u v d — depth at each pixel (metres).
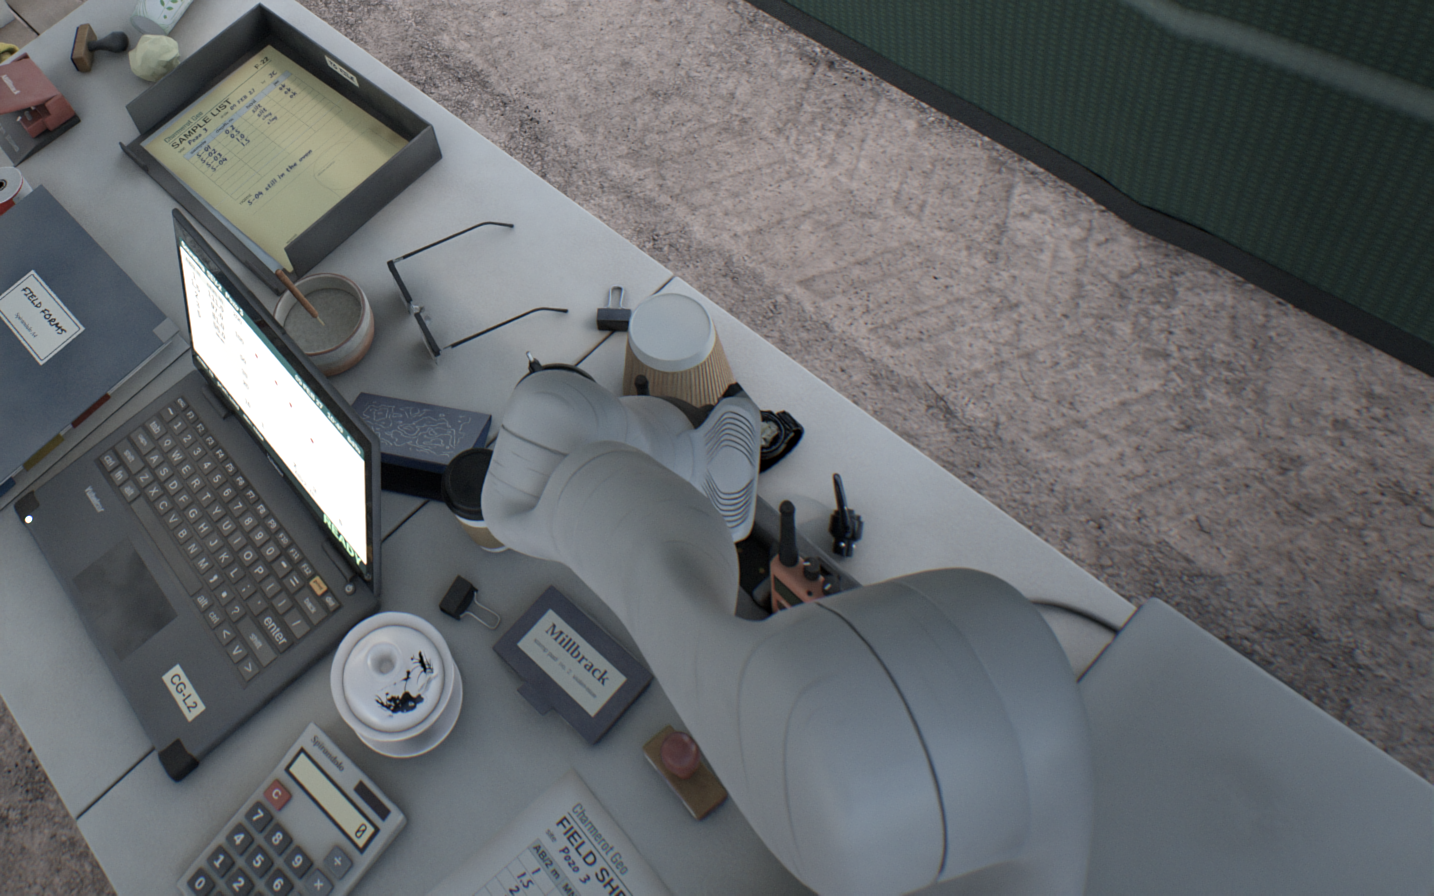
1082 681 0.903
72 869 1.879
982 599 0.454
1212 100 0.779
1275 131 0.763
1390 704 1.583
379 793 1.101
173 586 1.271
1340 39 0.692
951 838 0.421
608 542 0.613
